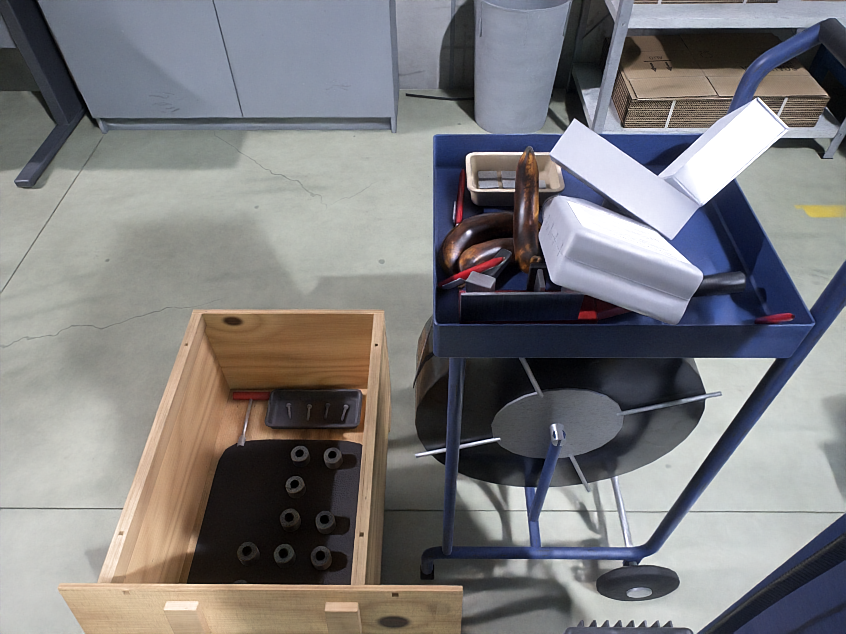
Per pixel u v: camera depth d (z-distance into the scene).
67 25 2.117
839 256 1.942
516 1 2.329
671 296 0.588
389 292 1.854
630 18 1.924
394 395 1.603
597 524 1.366
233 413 1.485
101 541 1.351
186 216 2.105
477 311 0.678
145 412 1.574
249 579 1.214
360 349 1.407
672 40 2.414
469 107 2.573
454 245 0.780
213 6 2.065
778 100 2.142
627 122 2.214
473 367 0.902
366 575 0.963
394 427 1.538
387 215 2.099
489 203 0.869
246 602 0.907
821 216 2.075
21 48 2.204
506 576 1.293
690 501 0.997
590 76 2.496
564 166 0.765
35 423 1.555
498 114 2.354
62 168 2.303
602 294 0.590
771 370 0.743
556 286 0.771
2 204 2.159
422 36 2.504
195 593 0.894
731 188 0.832
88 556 1.329
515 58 2.160
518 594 1.268
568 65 2.591
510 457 1.108
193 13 2.083
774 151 2.336
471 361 0.891
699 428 1.528
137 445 1.510
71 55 2.197
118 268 1.935
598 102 2.154
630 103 2.158
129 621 0.941
